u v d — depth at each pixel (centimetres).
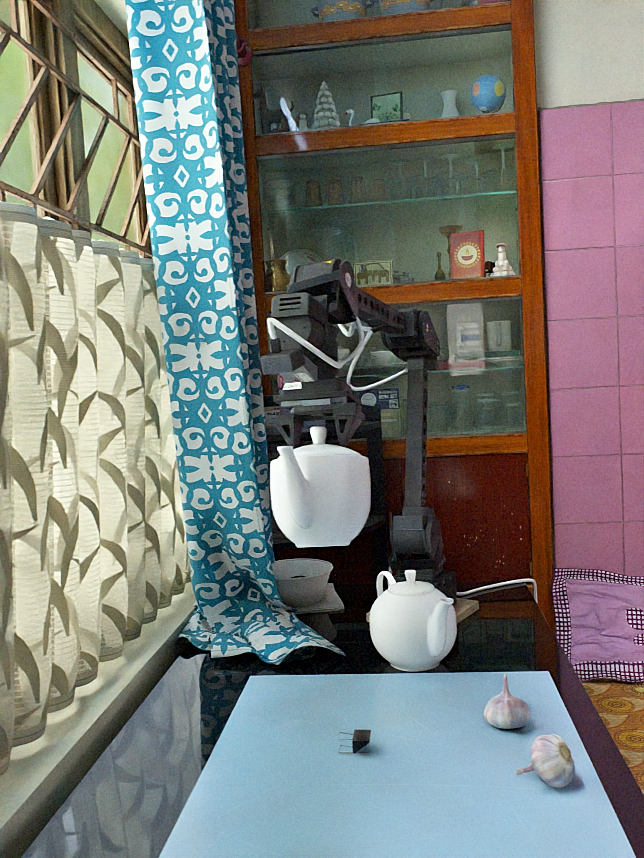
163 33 127.0
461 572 228.9
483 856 75.7
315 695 115.7
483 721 104.2
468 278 221.9
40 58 121.0
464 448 225.5
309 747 99.8
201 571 144.4
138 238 177.6
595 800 84.1
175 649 144.4
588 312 220.7
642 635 214.4
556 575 225.1
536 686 114.3
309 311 97.9
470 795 86.5
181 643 148.2
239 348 130.7
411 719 106.0
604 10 216.1
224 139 141.9
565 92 219.0
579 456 224.6
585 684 205.4
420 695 113.6
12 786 91.0
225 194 135.4
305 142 223.0
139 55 127.0
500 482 225.5
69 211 129.1
